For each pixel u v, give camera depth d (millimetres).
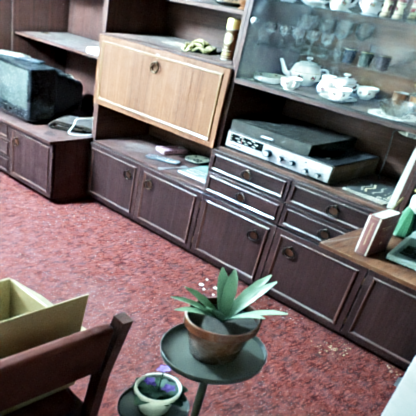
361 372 2265
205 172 2979
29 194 3466
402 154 2424
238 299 978
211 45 2974
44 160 3250
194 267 2884
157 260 2903
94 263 2796
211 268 2896
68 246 2923
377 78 2398
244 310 1008
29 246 2872
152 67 2748
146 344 2260
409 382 764
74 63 3844
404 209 2083
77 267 2741
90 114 3732
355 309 2335
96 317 2385
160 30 3160
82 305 1262
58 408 1357
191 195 2818
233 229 2688
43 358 1063
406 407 780
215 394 2044
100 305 2470
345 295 2341
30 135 3277
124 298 2544
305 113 2698
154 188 3007
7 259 2729
